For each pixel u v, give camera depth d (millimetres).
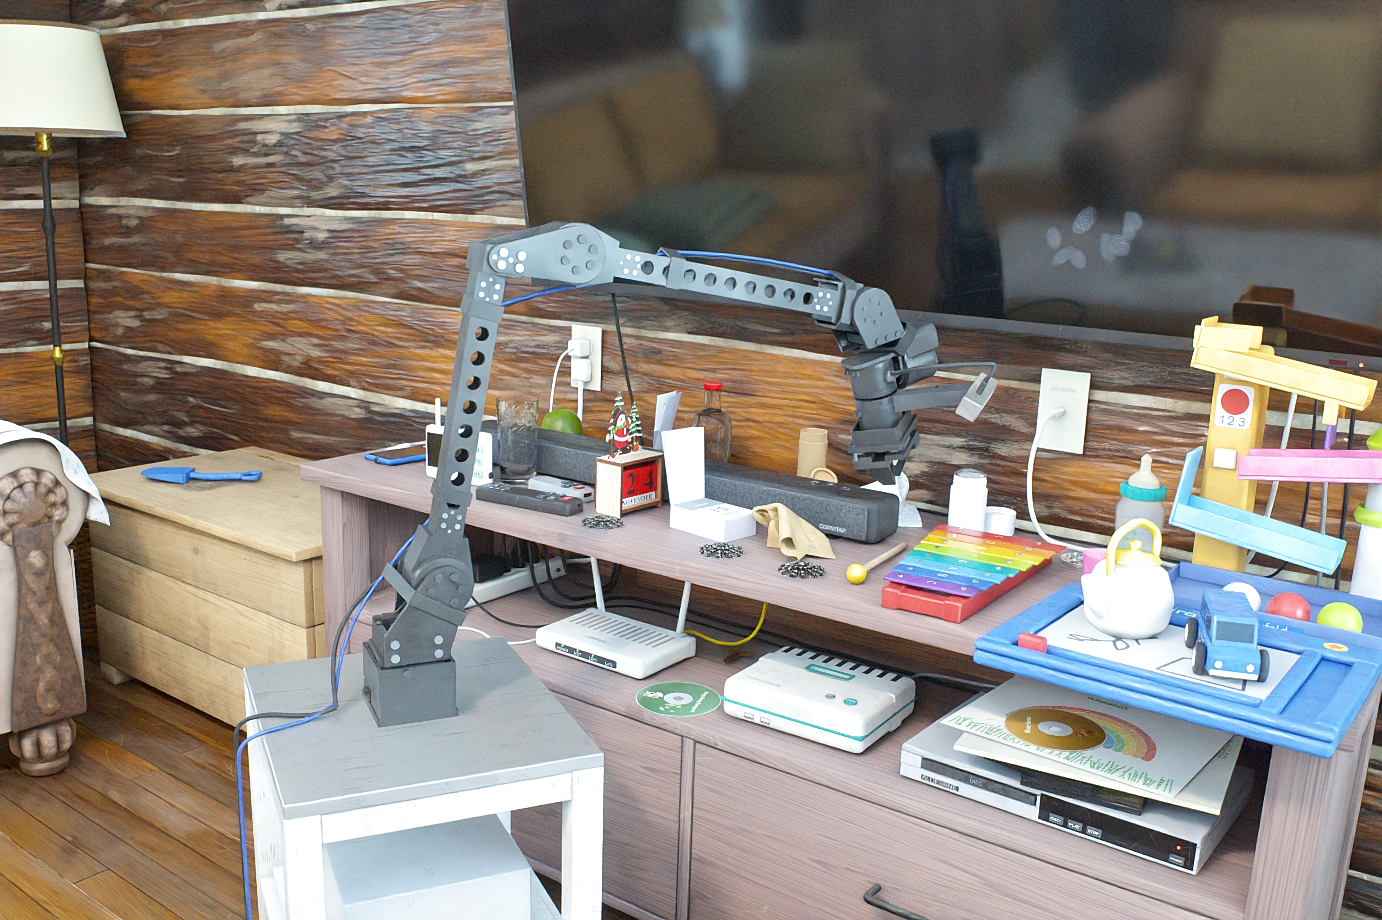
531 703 1423
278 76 2656
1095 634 1282
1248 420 1405
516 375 2371
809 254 1773
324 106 2596
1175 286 1478
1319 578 1525
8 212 3081
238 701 2296
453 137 2371
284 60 2636
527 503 1759
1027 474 1785
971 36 1532
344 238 2608
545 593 2131
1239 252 1422
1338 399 1286
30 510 2045
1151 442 1669
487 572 2069
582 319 2249
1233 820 1391
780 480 1724
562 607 2056
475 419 1344
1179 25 1383
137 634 2487
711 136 1809
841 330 1586
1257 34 1338
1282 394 1560
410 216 2486
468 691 1450
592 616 1928
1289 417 1453
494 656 1561
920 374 1573
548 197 2037
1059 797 1369
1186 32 1381
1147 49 1412
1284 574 1602
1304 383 1303
